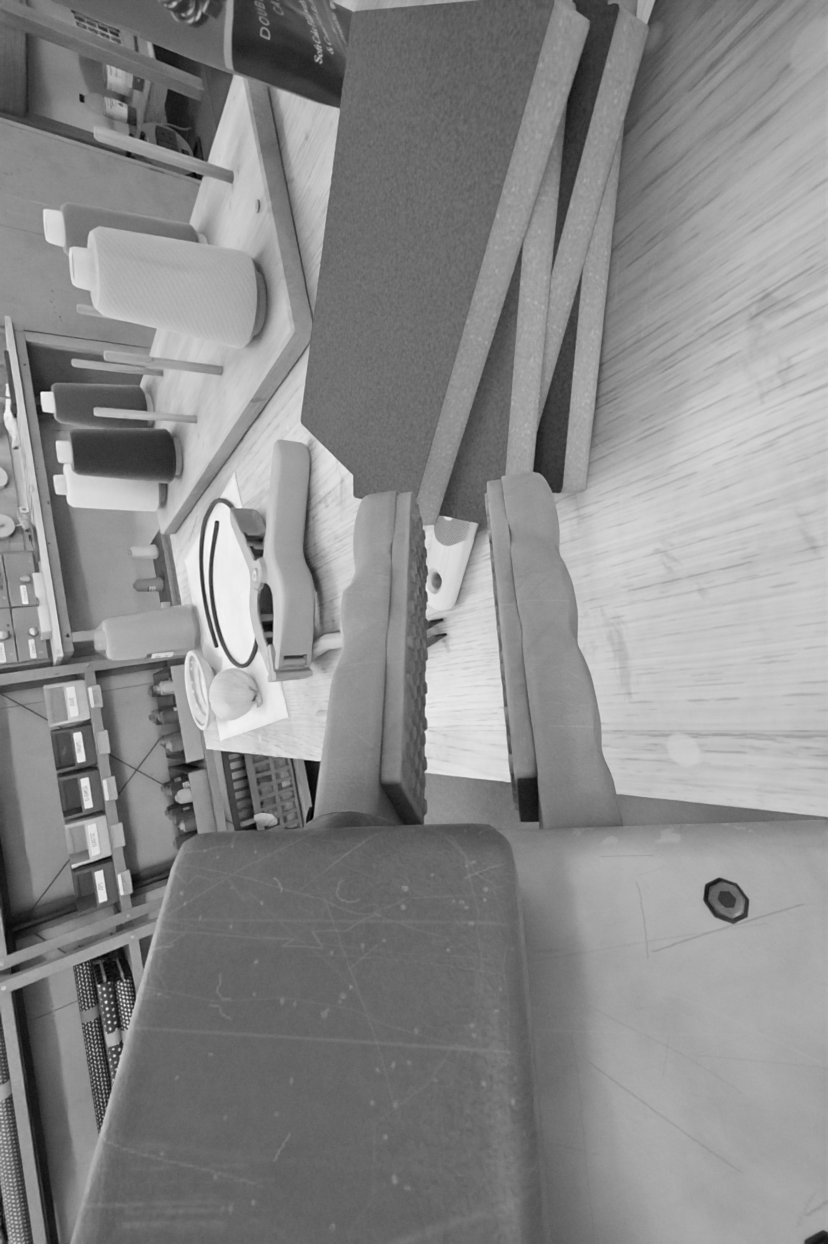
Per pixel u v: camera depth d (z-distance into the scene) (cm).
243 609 56.4
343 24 29.2
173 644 68.3
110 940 186.4
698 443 18.1
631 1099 5.1
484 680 28.0
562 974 5.7
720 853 6.1
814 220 15.0
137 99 267.3
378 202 19.1
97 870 197.2
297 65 25.7
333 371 23.4
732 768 18.5
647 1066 5.2
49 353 219.4
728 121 16.3
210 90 249.5
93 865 198.5
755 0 15.4
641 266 18.9
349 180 20.3
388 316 19.7
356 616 10.6
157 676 251.1
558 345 18.4
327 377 23.9
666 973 5.6
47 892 221.1
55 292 215.2
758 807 18.0
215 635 65.7
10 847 217.1
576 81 15.2
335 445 24.3
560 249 16.6
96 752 201.5
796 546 16.2
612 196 17.3
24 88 242.8
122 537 257.4
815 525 15.8
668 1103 5.0
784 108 15.2
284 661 40.7
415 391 19.1
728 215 16.6
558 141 15.7
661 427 19.1
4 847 216.1
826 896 5.7
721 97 16.4
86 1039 200.4
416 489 20.0
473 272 16.0
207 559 64.5
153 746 250.2
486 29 14.3
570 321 18.0
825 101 14.5
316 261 36.4
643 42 14.7
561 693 8.8
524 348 17.1
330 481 38.5
